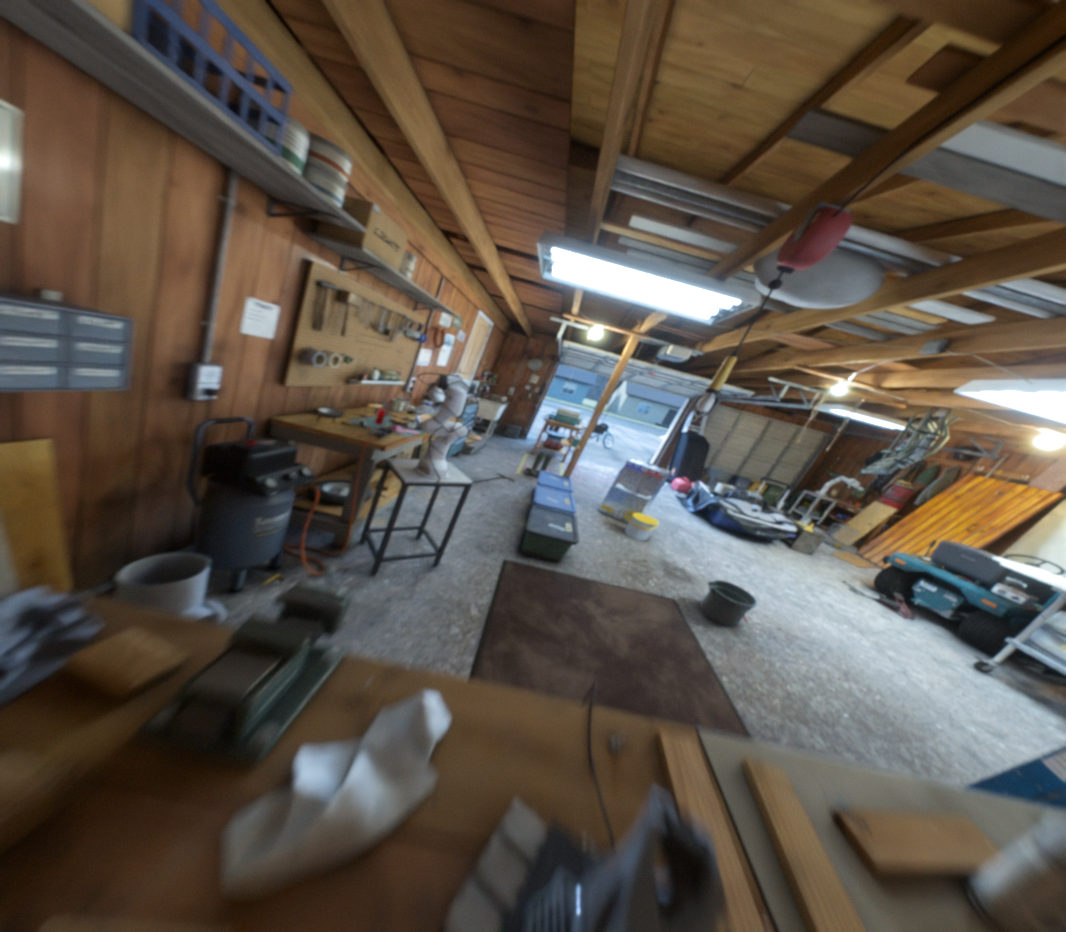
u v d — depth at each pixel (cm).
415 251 250.0
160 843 33.9
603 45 165.4
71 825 33.6
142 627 54.3
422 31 105.8
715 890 24.4
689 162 266.4
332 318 194.8
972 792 64.2
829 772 60.6
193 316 128.6
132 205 100.4
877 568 470.3
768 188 273.5
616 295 241.7
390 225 172.2
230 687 40.3
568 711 59.1
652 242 200.1
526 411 729.6
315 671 53.0
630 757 54.1
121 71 77.1
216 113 85.0
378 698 53.0
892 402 392.2
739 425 723.8
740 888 40.8
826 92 145.9
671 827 27.2
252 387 167.1
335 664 55.2
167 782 38.2
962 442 515.5
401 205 214.0
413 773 43.8
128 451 127.5
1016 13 68.2
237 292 140.4
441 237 277.3
